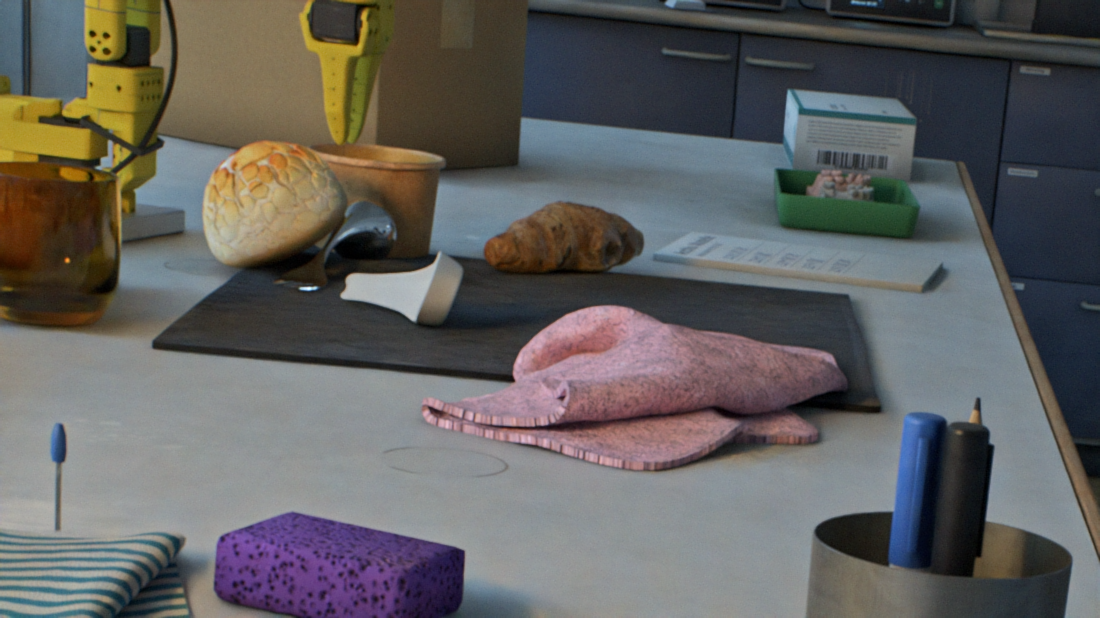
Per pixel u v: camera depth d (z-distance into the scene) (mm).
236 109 2420
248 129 2418
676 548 1164
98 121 1818
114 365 1430
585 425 1349
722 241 2118
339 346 1525
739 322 1751
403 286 1644
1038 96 5310
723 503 1257
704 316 1761
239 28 2400
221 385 1408
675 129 5346
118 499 1152
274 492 1192
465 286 1777
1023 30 5735
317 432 1321
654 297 1818
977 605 760
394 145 2370
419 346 1550
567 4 5261
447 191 2298
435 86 2403
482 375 1494
